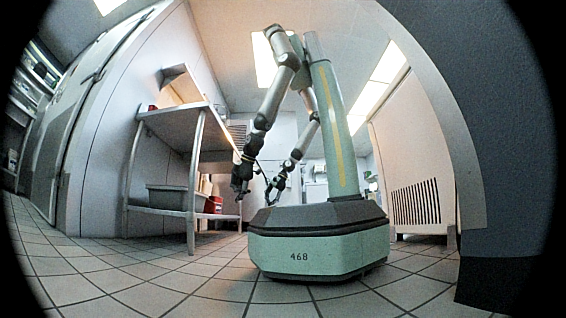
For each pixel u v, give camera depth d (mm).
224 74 2543
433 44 188
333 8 1435
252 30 1788
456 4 82
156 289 278
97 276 194
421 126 561
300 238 411
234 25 1677
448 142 210
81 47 936
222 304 286
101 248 395
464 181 172
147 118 941
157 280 332
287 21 1674
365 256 381
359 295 296
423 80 251
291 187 3183
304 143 979
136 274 319
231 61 2289
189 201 775
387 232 436
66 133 412
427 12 160
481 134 132
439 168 467
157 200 877
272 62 2367
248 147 638
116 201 723
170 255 631
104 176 640
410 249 543
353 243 379
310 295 343
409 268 361
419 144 585
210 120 1074
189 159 1546
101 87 549
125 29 743
